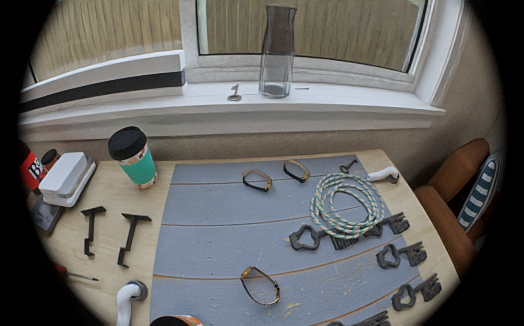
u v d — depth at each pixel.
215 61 0.452
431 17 0.370
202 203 0.352
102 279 0.183
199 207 0.344
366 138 0.584
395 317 0.161
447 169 0.515
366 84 0.544
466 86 0.485
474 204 0.399
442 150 0.774
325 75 0.511
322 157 0.483
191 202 0.351
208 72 0.463
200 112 0.390
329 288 0.228
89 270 0.184
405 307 0.166
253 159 0.465
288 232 0.315
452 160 0.496
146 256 0.245
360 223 0.304
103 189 0.336
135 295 0.175
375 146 0.621
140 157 0.314
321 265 0.262
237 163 0.449
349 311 0.190
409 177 0.875
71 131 0.379
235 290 0.225
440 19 0.372
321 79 0.518
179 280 0.225
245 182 0.389
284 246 0.292
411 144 0.661
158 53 0.358
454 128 0.661
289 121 0.474
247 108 0.400
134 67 0.343
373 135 0.580
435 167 0.897
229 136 0.500
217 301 0.207
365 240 0.295
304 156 0.484
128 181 0.369
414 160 0.758
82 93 0.348
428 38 0.436
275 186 0.400
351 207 0.359
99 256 0.214
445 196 0.521
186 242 0.282
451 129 0.660
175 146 0.497
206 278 0.236
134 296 0.176
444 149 0.774
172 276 0.227
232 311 0.197
